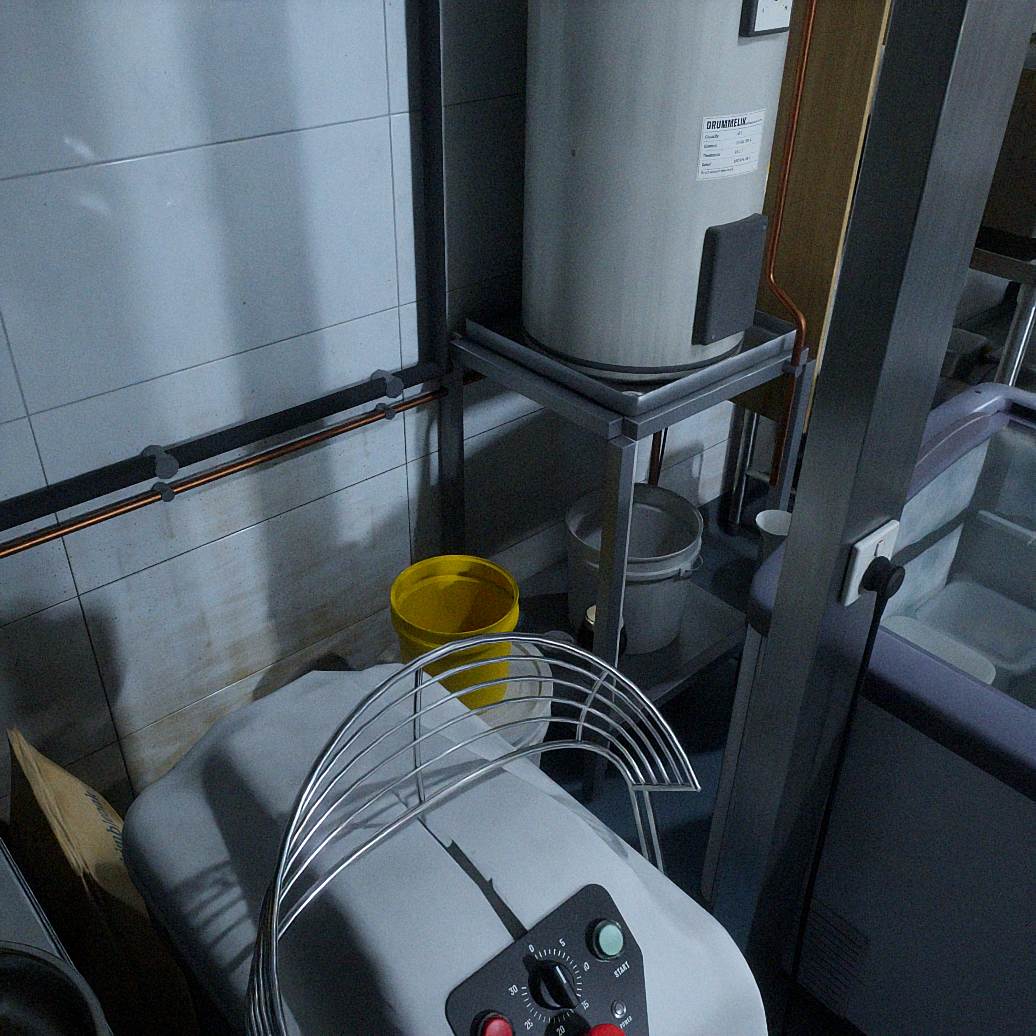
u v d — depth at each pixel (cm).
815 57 158.7
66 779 142.9
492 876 80.1
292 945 83.6
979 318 329.6
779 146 169.0
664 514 210.2
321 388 165.1
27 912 74.3
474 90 160.2
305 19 137.1
